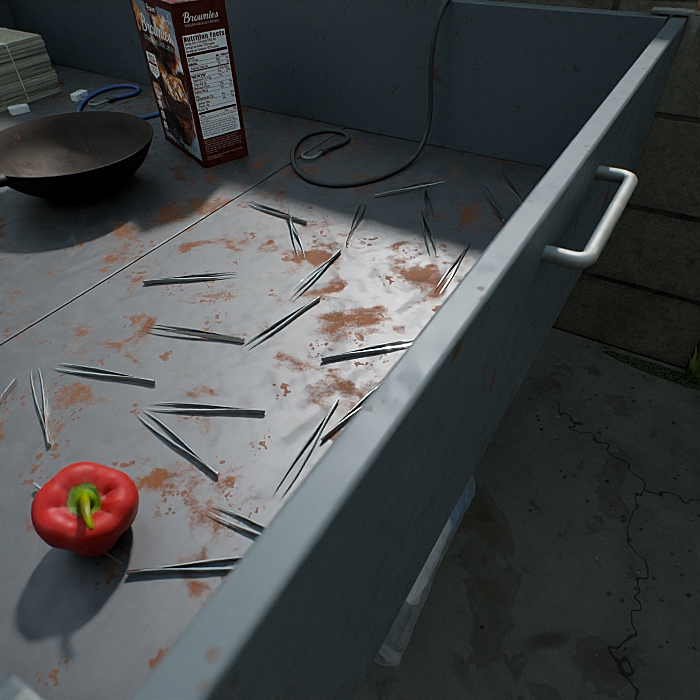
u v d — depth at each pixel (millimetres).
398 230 928
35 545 523
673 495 1181
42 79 1445
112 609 477
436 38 1016
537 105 1027
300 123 1295
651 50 740
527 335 573
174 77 1054
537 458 1258
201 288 820
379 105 1194
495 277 374
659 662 948
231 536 523
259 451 595
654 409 1356
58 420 636
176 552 513
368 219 958
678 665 944
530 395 1400
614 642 971
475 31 1010
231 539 521
